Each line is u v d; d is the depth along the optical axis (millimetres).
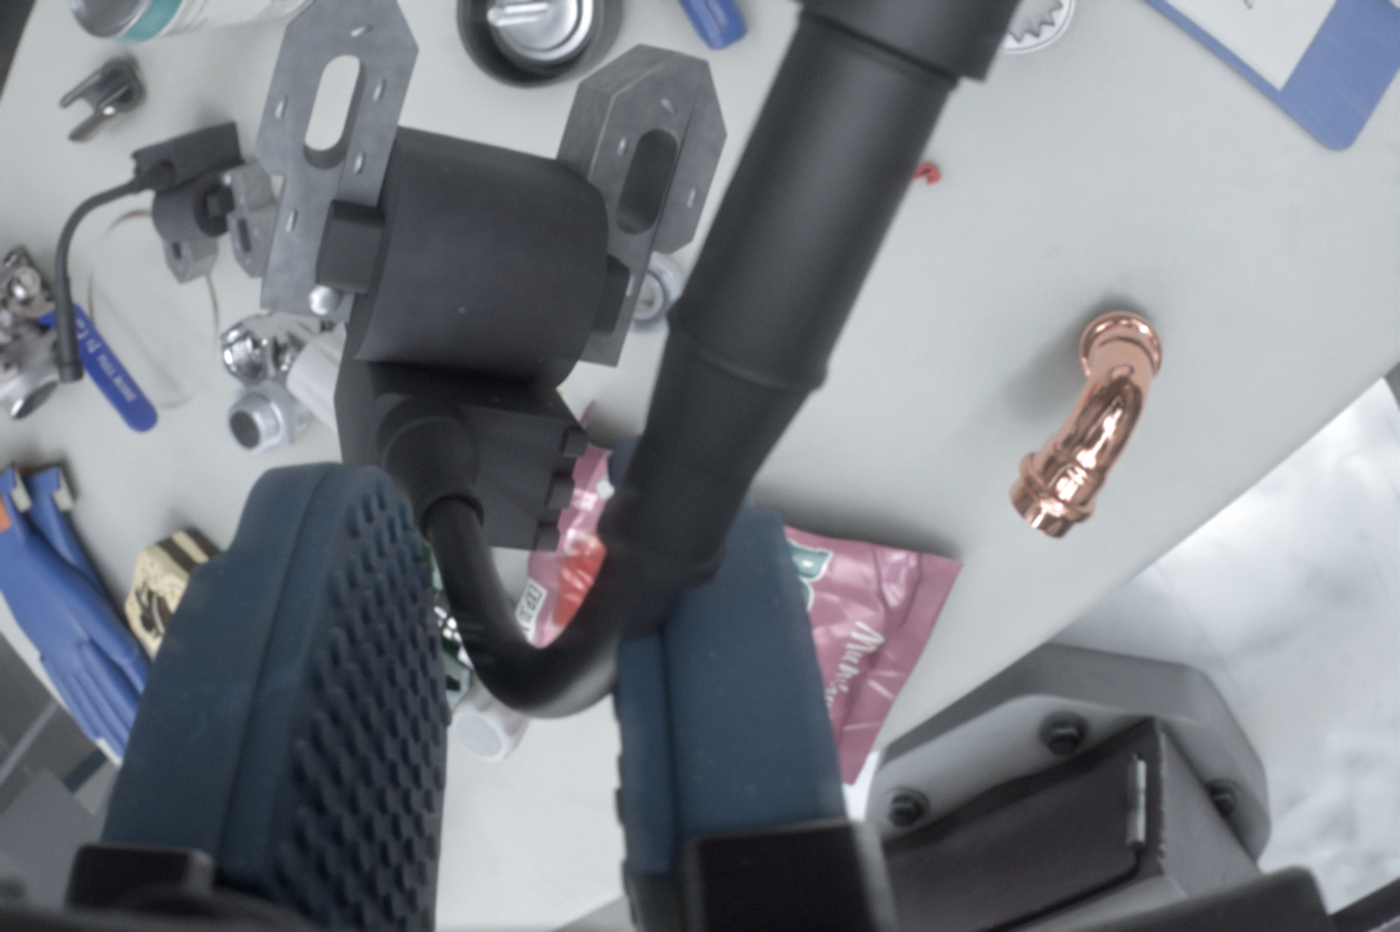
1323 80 281
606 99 152
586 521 416
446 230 131
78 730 1668
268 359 389
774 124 53
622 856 563
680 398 60
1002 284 360
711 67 360
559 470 147
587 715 520
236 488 538
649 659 69
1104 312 351
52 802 1111
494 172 139
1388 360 317
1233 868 420
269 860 58
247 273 446
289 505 83
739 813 58
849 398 400
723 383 58
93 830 1122
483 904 634
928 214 359
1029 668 493
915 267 369
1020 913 397
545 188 141
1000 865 436
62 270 355
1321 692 465
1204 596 468
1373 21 263
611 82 156
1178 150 316
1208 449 358
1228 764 452
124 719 630
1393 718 454
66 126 473
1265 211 313
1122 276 343
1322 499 425
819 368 60
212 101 435
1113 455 315
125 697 626
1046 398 373
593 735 525
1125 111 317
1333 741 473
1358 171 292
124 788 61
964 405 385
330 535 81
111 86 443
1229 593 462
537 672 78
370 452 136
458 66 391
